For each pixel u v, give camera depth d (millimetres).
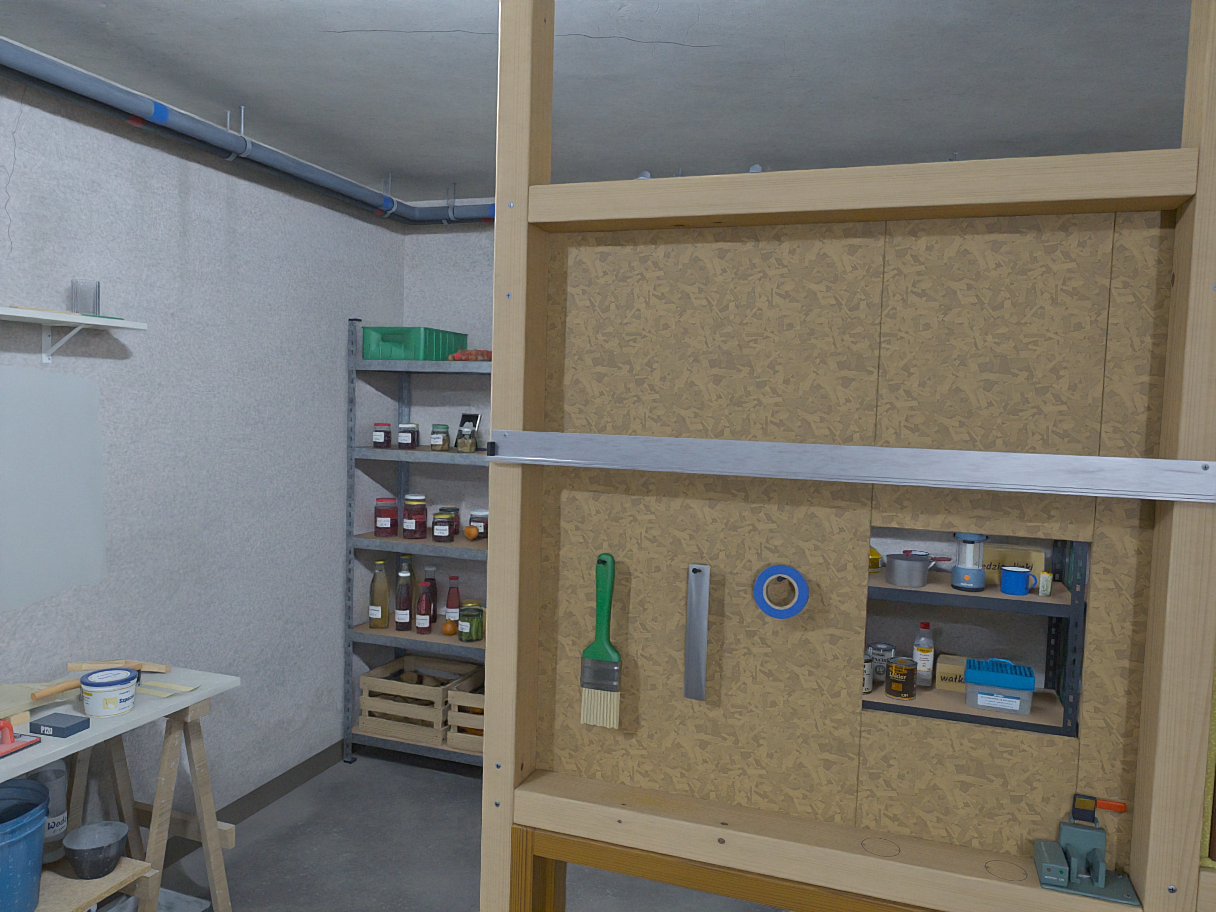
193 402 2763
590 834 1081
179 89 2480
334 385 3431
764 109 2498
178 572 2740
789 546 1052
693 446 1010
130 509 2559
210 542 2860
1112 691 945
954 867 955
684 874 1037
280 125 2787
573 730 1158
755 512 1063
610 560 1094
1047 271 945
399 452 3418
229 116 2711
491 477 1101
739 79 2274
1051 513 956
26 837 1915
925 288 987
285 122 2754
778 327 1043
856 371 1016
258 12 1959
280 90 2463
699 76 2262
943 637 3192
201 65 2291
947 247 977
